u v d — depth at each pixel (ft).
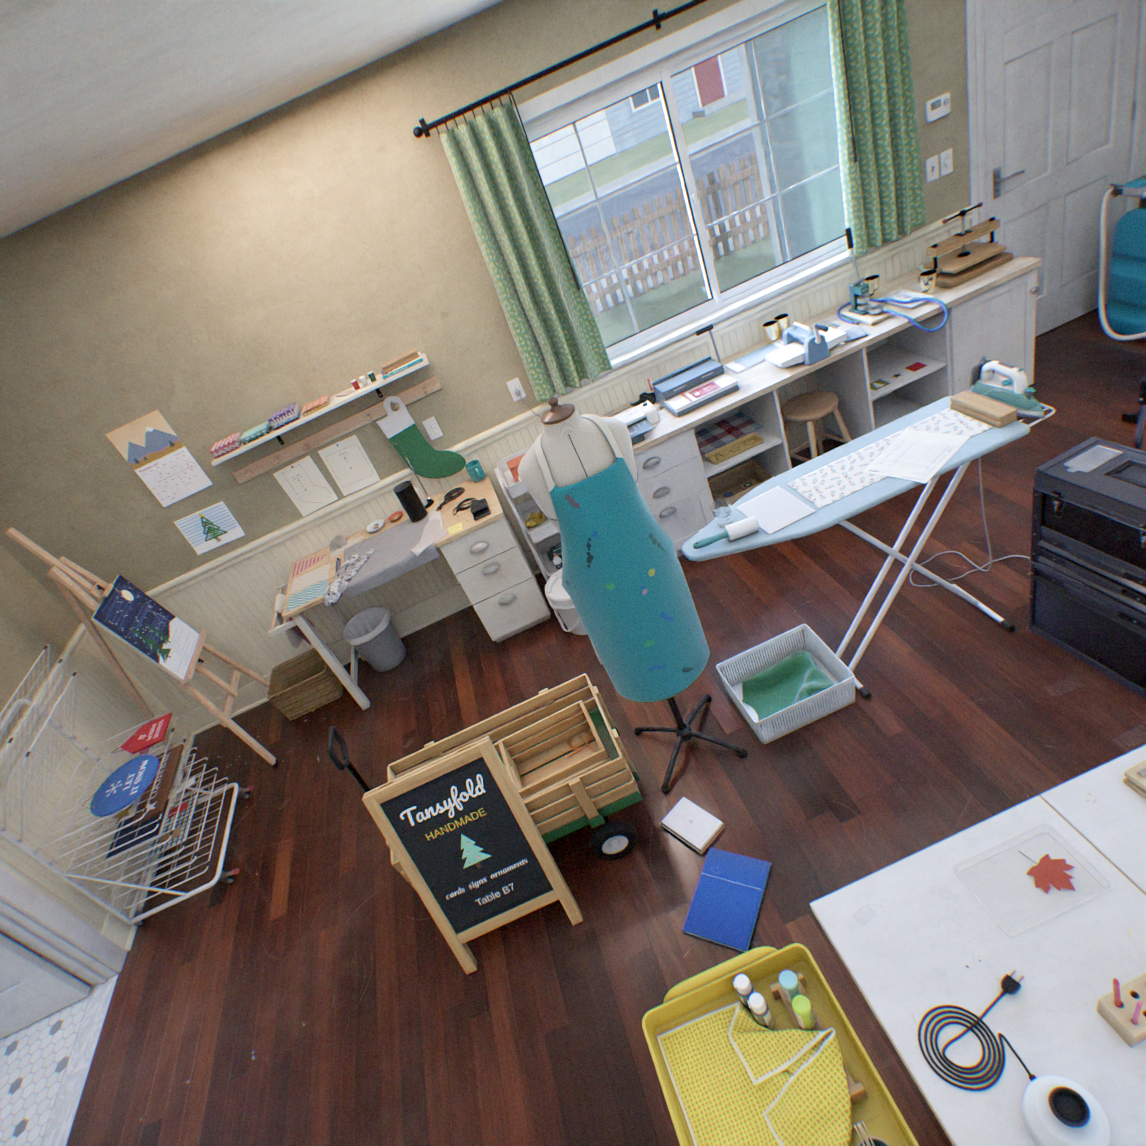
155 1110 7.923
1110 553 6.972
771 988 4.361
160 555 11.921
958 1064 3.491
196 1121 7.645
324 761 11.705
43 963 9.169
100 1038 8.980
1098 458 7.090
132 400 10.594
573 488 6.480
